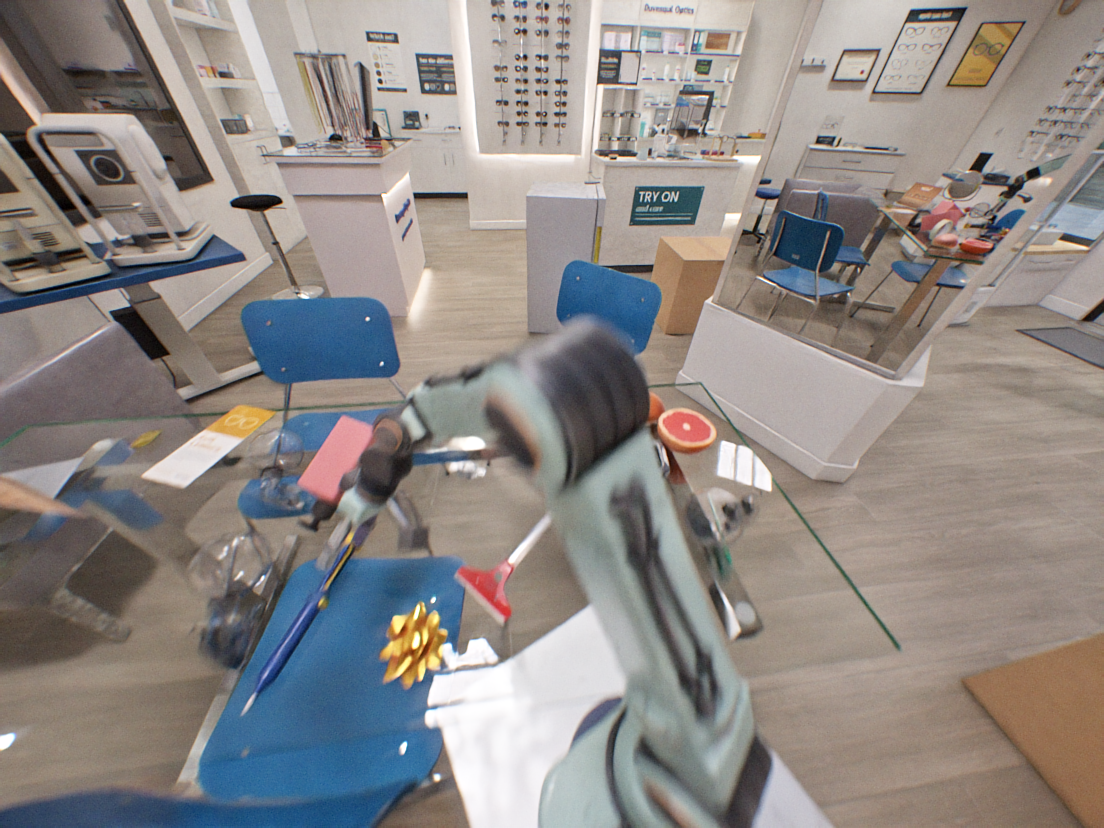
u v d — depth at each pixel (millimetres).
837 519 1485
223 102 3406
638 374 157
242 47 3236
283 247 3699
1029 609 1234
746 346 1696
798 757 942
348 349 1117
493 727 496
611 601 190
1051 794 901
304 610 474
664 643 181
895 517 1498
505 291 3127
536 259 2238
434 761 591
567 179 4302
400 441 356
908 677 1079
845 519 1485
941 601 1248
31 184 1184
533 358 145
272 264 3482
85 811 397
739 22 5038
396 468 385
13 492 571
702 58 5406
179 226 1537
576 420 139
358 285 2525
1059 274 2983
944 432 1896
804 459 1638
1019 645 1151
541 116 3694
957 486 1628
